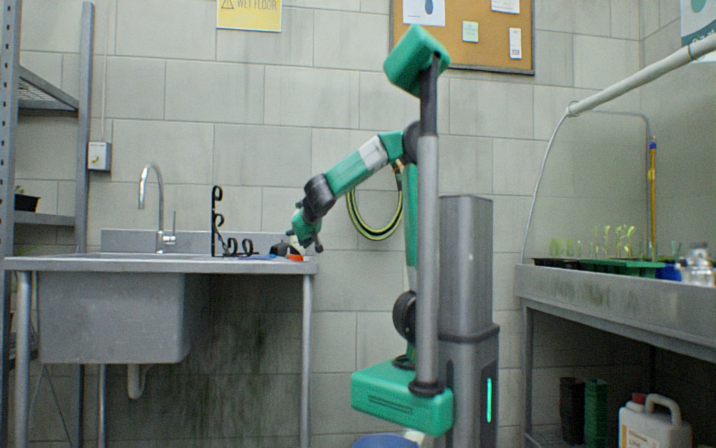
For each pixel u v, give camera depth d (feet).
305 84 6.312
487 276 3.525
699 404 5.848
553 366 6.699
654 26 6.736
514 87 6.734
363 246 6.360
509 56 6.697
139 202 5.007
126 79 5.988
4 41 4.269
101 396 5.635
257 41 6.238
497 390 3.569
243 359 6.097
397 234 6.431
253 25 6.221
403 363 3.868
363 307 6.337
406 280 6.430
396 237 6.427
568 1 6.898
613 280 4.370
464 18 6.617
